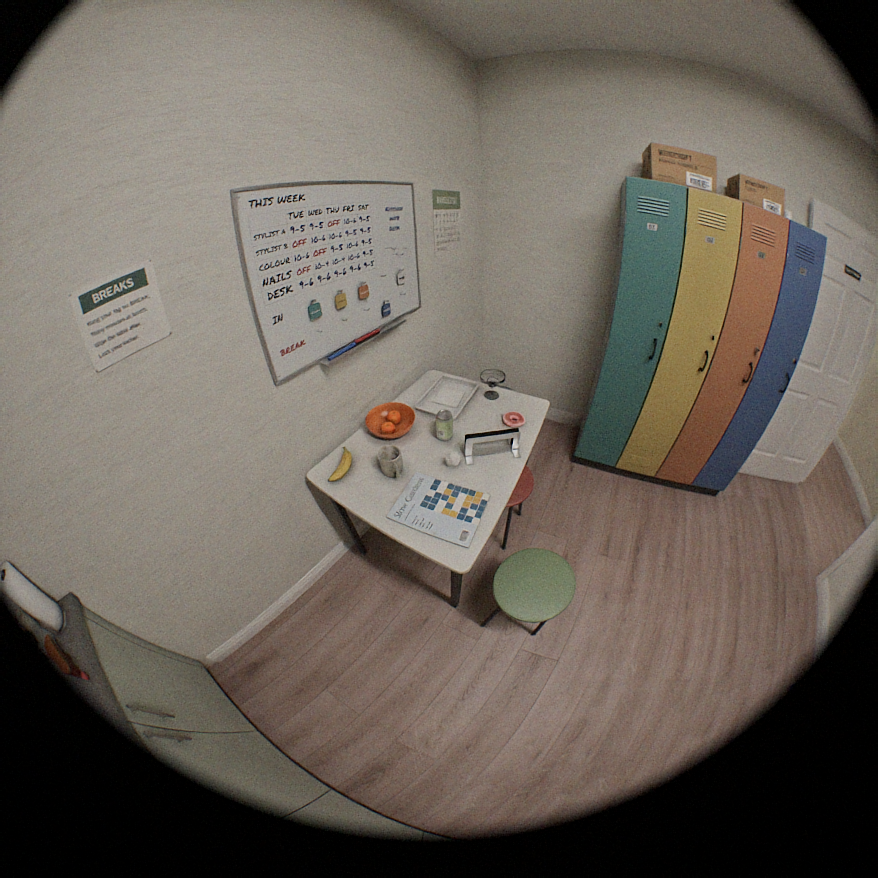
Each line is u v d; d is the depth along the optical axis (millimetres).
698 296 956
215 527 662
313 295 893
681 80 719
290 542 959
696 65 589
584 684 489
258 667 566
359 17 613
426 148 1199
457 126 1363
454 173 1449
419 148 1158
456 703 524
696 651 364
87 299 316
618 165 1238
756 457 1097
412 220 1232
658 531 1121
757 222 630
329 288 943
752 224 651
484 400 1333
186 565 539
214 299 621
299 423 950
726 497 1105
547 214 1622
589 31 749
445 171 1374
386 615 955
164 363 523
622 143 1159
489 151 1628
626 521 1257
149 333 476
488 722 414
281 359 835
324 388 1028
